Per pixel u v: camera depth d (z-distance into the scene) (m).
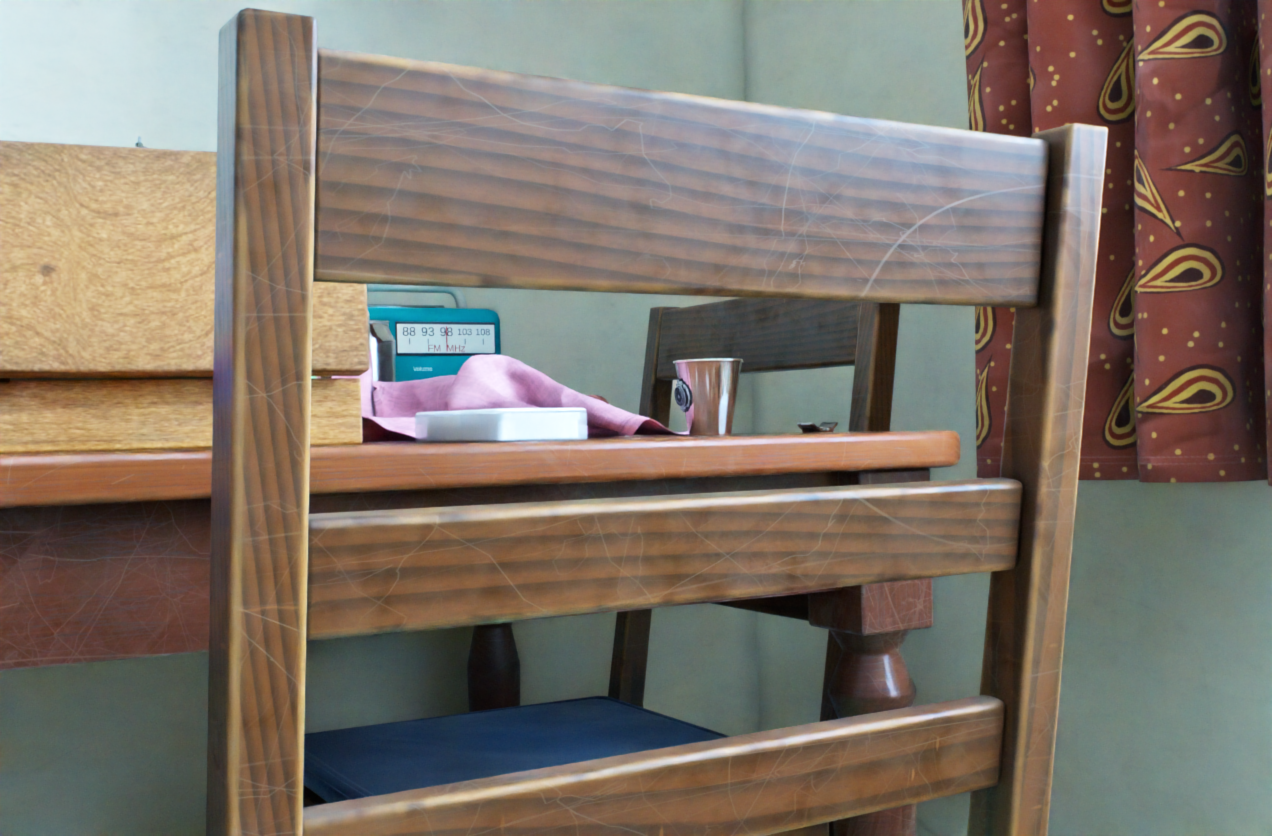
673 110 0.548
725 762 0.603
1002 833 0.698
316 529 0.493
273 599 0.478
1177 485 1.266
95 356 0.776
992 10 1.205
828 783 0.636
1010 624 0.691
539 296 1.698
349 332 0.833
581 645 1.723
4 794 1.400
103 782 1.446
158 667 1.474
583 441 0.830
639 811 0.582
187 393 0.821
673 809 0.591
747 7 1.839
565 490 0.870
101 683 1.446
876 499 0.629
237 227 0.457
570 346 1.718
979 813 0.711
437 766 1.232
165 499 0.710
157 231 0.795
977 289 0.646
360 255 0.488
